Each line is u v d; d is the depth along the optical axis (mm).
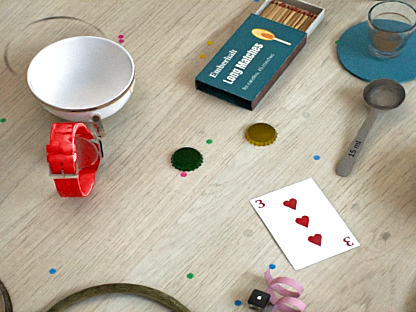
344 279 742
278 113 845
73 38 834
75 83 864
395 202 783
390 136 825
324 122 837
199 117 846
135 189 801
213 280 745
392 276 742
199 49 896
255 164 812
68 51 847
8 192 804
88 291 734
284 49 865
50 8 936
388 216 775
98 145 794
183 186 801
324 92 858
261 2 931
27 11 935
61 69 856
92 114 793
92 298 740
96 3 938
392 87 844
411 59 873
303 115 843
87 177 805
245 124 839
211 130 836
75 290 744
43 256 764
